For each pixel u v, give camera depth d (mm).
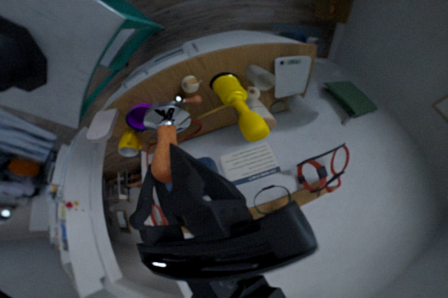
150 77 259
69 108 165
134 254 1237
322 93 598
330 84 505
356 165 374
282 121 580
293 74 331
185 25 442
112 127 273
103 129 245
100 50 99
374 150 350
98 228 550
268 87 410
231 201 66
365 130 413
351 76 612
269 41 264
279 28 514
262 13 382
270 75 351
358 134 424
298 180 436
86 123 866
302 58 254
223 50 237
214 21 451
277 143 540
